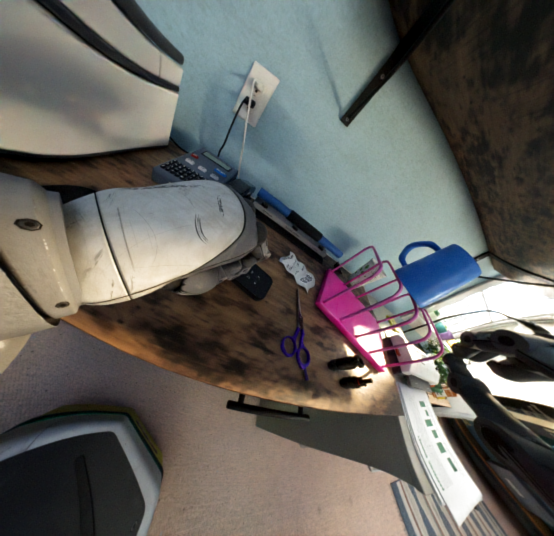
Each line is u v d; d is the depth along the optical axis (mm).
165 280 68
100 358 480
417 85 221
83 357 447
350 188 391
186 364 131
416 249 472
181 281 80
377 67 217
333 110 282
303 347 219
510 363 91
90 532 221
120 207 57
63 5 113
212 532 383
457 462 306
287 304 262
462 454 1633
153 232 60
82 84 130
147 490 261
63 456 235
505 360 96
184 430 507
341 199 416
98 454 252
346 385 213
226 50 232
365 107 265
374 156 326
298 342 227
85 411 311
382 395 269
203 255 74
